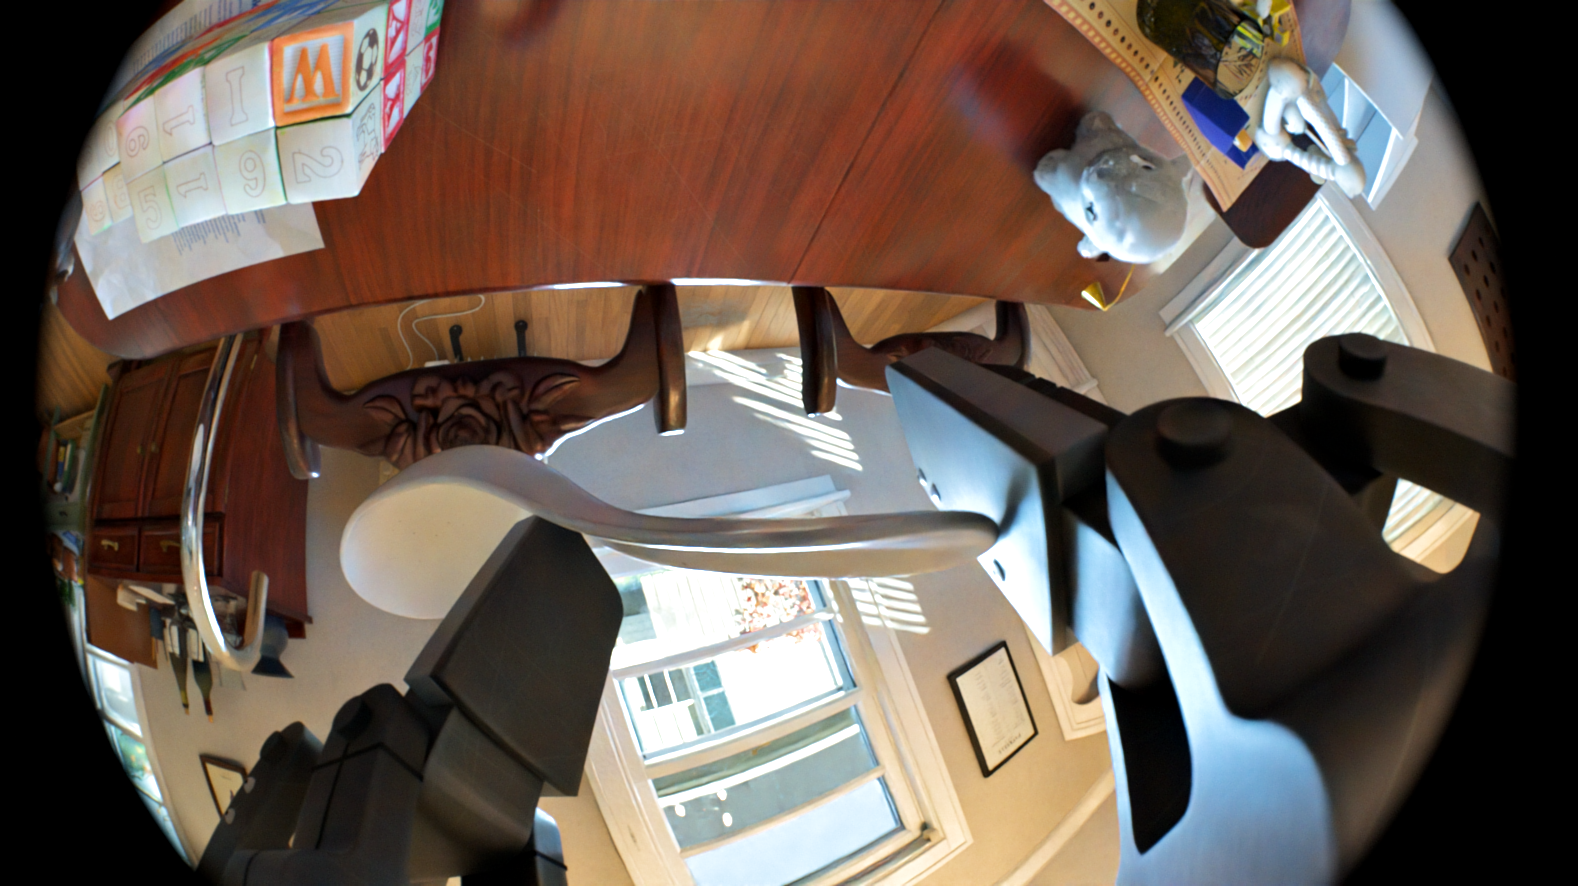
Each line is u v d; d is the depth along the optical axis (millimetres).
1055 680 1459
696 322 1586
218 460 491
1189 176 411
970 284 503
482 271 274
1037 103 285
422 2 92
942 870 950
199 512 144
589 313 1359
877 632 1387
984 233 425
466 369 324
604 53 183
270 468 701
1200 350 1304
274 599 592
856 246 390
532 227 263
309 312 217
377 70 81
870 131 285
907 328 2104
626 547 65
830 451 1740
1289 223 428
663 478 1448
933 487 60
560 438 346
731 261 360
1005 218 411
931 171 333
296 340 237
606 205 273
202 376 524
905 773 1206
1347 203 553
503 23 144
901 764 1222
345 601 842
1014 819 1109
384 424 281
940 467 53
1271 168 418
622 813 846
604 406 368
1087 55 241
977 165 338
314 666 691
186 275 114
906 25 212
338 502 966
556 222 268
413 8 87
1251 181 467
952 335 565
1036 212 415
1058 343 1900
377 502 66
